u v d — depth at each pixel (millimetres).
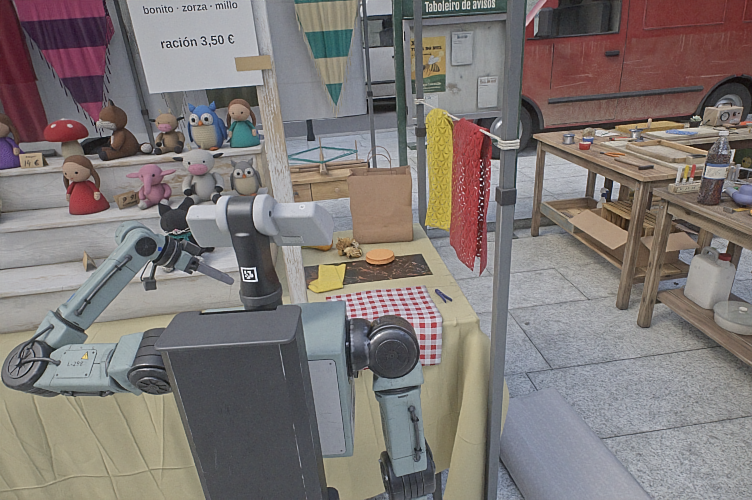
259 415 592
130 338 806
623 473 1659
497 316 1145
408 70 3254
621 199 3799
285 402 584
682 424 1974
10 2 2848
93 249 1445
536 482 1652
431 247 1697
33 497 1287
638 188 2503
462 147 1221
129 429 1251
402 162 3535
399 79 3294
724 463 1787
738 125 3400
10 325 1331
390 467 831
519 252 3628
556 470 1679
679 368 2294
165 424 1245
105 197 1553
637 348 2456
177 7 832
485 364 1271
